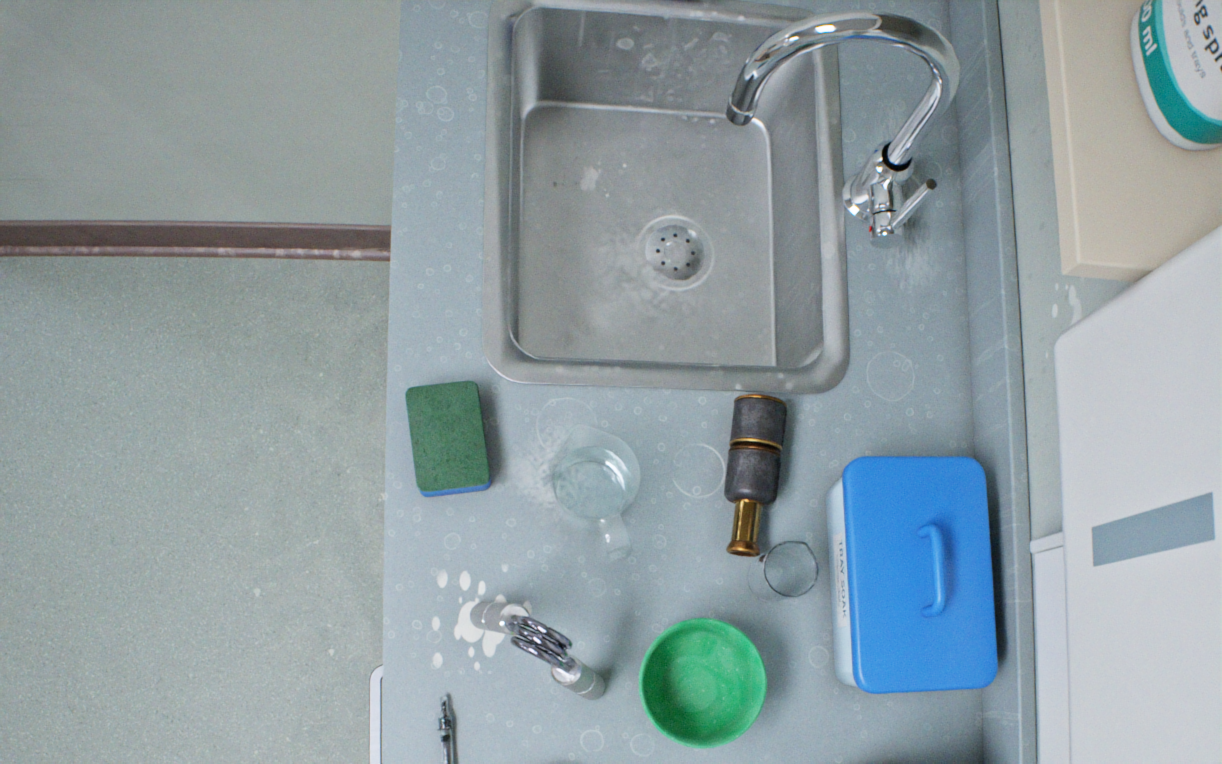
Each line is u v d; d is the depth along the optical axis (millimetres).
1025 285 897
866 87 976
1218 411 458
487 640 887
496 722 884
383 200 1604
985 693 944
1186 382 481
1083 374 575
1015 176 909
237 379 1736
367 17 1142
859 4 981
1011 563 893
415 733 873
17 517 1665
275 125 1368
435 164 907
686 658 907
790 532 935
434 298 899
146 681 1682
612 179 1088
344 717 1729
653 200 1094
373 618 1747
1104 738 556
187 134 1377
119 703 1673
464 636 884
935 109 791
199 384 1725
